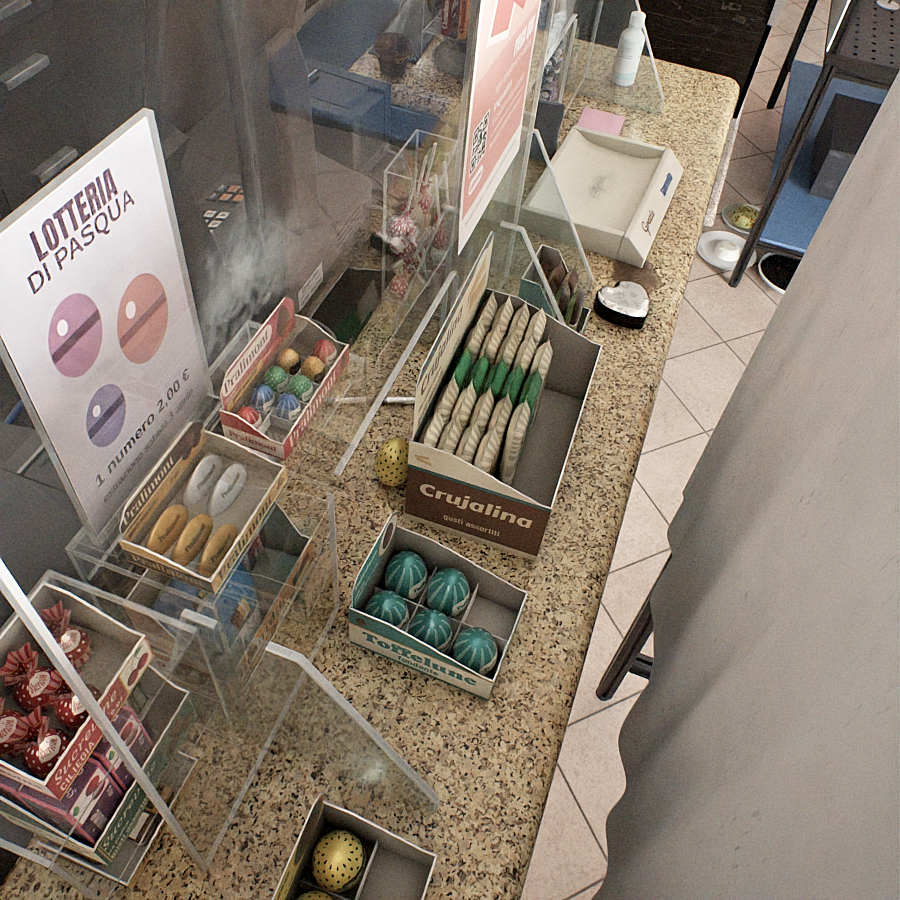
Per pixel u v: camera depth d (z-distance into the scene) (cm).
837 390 69.1
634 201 126.9
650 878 71.1
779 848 47.1
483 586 81.9
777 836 47.8
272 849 67.4
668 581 115.0
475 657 73.7
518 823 70.4
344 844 62.1
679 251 124.4
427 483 83.1
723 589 78.2
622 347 109.7
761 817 50.6
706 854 59.0
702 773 69.8
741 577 73.4
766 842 49.2
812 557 60.3
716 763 66.6
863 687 41.3
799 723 48.9
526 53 81.6
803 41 432.7
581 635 82.6
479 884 67.1
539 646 81.0
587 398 103.1
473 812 70.6
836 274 78.9
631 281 114.6
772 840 48.4
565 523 90.7
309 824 60.1
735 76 223.3
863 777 39.5
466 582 78.6
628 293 112.6
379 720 74.9
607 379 105.6
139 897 64.3
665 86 157.5
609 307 110.9
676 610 109.2
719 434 113.0
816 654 52.0
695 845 61.2
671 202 132.6
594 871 168.3
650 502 230.0
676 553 114.0
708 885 57.5
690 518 121.5
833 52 228.8
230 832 67.9
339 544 86.4
